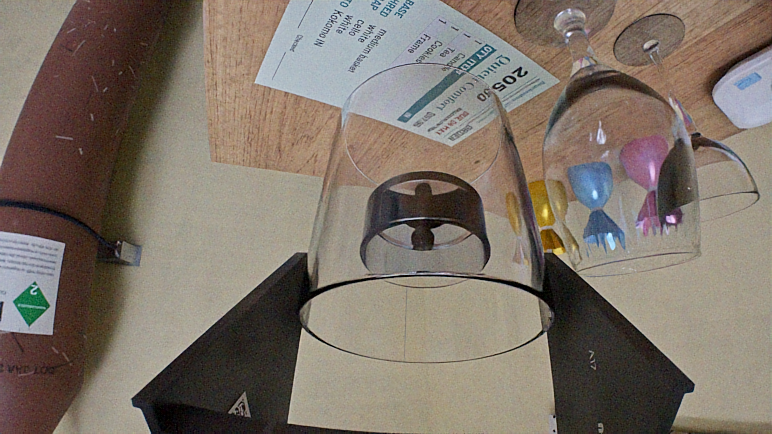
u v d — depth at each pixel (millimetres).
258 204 857
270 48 229
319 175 451
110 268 665
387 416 849
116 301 654
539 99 291
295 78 263
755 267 287
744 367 281
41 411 399
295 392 774
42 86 478
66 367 451
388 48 235
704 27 182
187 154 807
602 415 62
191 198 787
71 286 484
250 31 212
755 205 293
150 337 669
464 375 776
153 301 692
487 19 207
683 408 337
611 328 63
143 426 608
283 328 96
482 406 701
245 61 240
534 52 234
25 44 655
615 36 208
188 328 711
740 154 310
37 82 483
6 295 385
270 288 89
